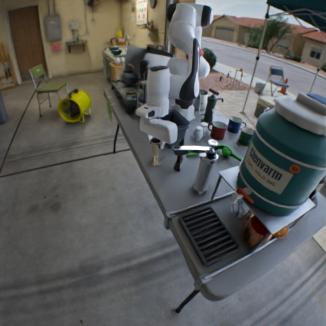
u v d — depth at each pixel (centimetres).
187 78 66.7
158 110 68.0
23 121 271.2
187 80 66.4
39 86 418.6
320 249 124.4
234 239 56.1
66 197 160.3
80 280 107.7
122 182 178.6
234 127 110.5
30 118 279.2
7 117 277.1
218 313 95.5
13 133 242.2
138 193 168.9
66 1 368.3
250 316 92.5
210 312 96.2
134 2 334.0
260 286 107.0
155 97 66.4
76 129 253.1
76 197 161.1
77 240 129.7
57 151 212.1
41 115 284.5
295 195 41.6
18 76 432.0
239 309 96.5
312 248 126.0
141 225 143.5
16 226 132.2
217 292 45.3
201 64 97.7
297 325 83.2
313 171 36.1
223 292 45.3
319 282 103.2
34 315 85.9
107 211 151.9
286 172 39.2
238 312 95.1
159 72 62.0
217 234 57.5
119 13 436.6
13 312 84.1
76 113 255.9
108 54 333.5
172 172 82.7
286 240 57.3
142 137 104.0
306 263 116.5
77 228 137.5
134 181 180.4
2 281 97.4
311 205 50.7
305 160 35.2
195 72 66.8
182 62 100.2
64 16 390.6
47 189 165.8
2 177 173.1
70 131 248.5
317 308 88.9
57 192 163.9
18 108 313.1
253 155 46.9
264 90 473.1
